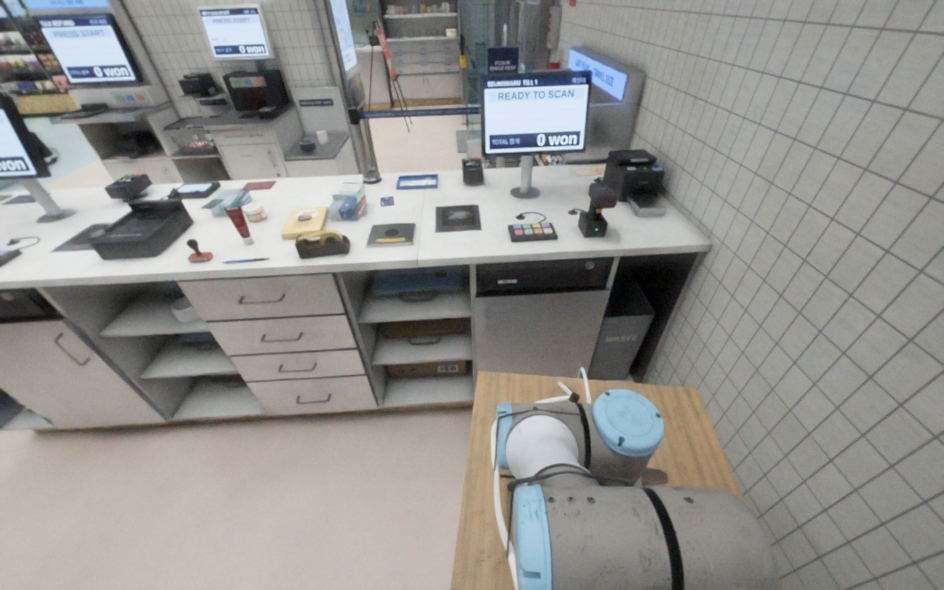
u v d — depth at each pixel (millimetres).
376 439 1628
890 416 671
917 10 601
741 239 1004
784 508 912
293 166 2634
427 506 1410
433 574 1245
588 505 266
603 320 1403
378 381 1548
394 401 1618
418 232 1221
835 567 790
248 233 1171
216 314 1196
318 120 2919
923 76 598
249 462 1563
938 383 600
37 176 1193
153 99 2646
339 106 2863
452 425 1670
